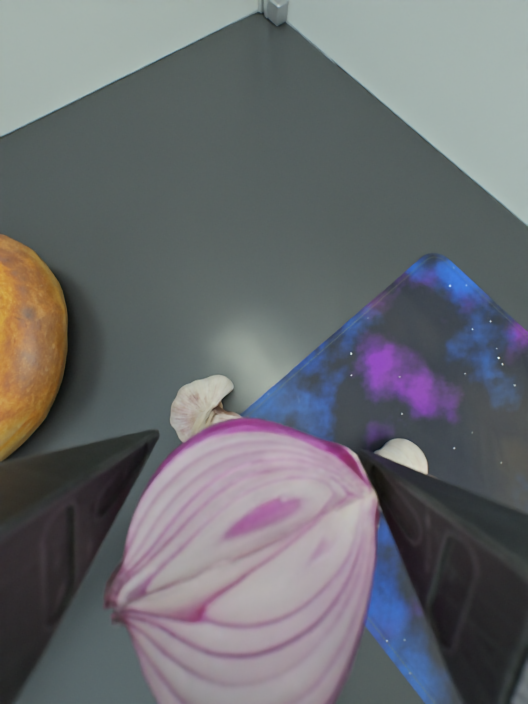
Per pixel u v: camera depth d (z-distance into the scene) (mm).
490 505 58
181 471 65
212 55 302
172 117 277
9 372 165
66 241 237
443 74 243
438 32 228
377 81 288
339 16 277
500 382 224
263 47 309
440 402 217
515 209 265
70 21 233
